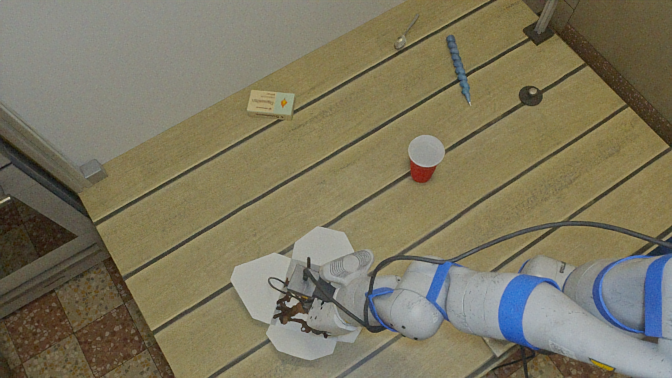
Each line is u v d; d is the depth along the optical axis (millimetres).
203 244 1108
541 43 1292
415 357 1024
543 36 1284
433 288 553
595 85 1248
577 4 2057
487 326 486
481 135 1200
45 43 853
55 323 1797
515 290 463
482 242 1108
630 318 483
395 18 1320
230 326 1046
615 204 1139
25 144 952
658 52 1856
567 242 1108
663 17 1765
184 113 1195
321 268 715
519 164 1173
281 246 1106
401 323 564
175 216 1130
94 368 1744
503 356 1025
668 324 353
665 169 1168
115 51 946
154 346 1769
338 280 715
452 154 1182
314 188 1153
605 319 505
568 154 1182
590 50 2118
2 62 837
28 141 960
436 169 1169
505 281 480
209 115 1220
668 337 352
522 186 1154
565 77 1256
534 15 1323
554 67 1266
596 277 508
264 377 1012
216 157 1181
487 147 1189
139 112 1108
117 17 892
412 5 1334
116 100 1043
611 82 2113
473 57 1277
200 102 1196
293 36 1197
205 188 1154
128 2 880
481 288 493
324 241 1044
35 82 902
